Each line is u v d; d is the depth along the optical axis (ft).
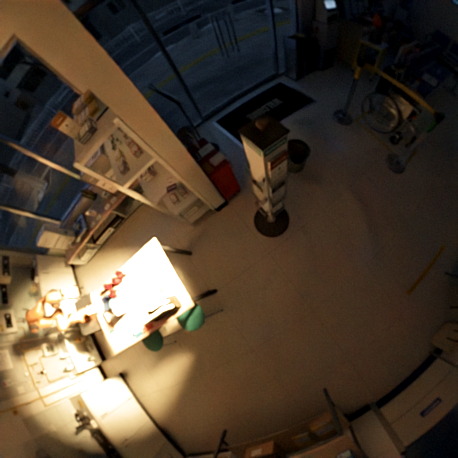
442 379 2.226
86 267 8.614
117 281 4.494
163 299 4.235
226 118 7.844
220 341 5.984
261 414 4.906
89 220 7.243
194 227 7.122
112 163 3.760
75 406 4.120
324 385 4.622
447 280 3.889
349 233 5.522
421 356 3.637
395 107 4.067
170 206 5.771
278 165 2.396
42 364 4.343
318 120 6.593
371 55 6.348
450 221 4.184
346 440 2.094
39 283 6.034
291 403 4.754
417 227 4.716
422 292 4.233
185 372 6.043
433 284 4.113
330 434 3.370
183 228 7.248
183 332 6.410
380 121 5.239
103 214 6.978
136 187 8.155
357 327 4.810
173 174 4.120
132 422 4.819
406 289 4.493
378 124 5.774
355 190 5.699
